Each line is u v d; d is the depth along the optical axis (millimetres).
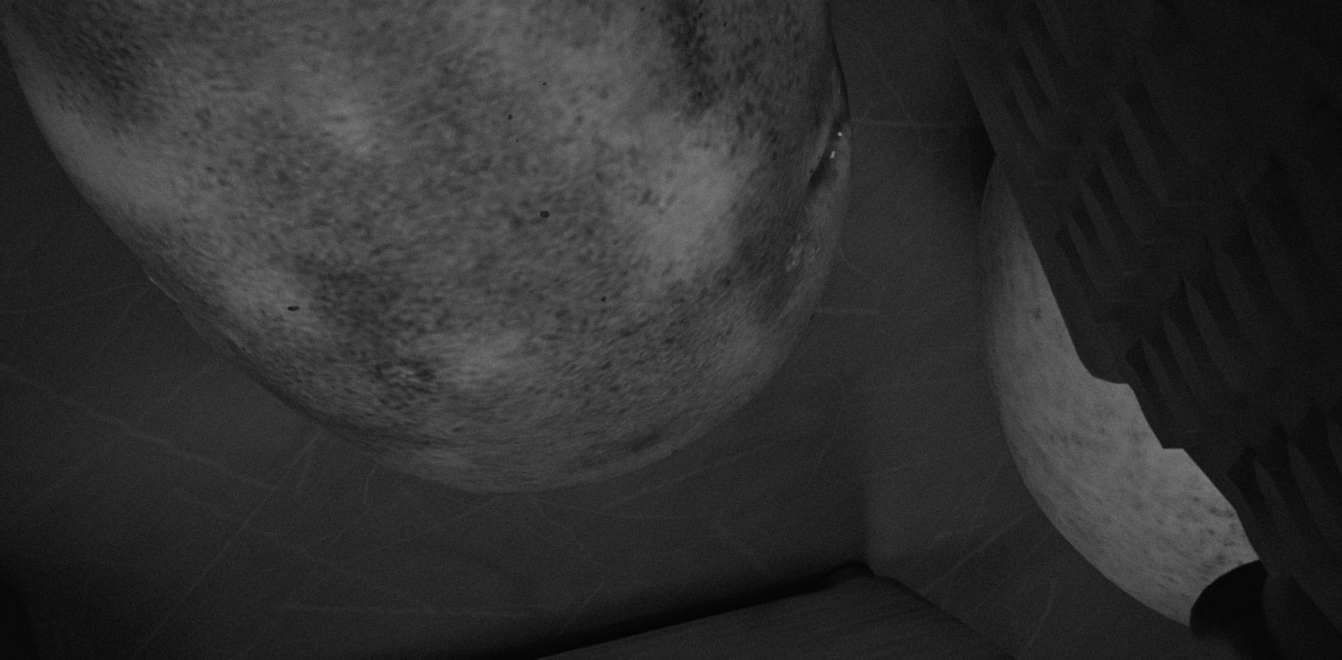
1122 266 63
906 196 328
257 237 217
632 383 239
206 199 216
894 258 337
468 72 207
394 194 213
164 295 293
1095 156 63
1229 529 285
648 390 242
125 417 306
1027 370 292
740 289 237
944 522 387
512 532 350
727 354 246
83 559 322
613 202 220
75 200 278
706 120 221
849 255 333
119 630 335
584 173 216
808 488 368
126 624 334
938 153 324
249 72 203
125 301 292
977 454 377
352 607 349
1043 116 65
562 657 368
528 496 345
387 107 207
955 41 75
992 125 76
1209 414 63
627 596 371
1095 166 63
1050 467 298
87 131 217
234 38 200
